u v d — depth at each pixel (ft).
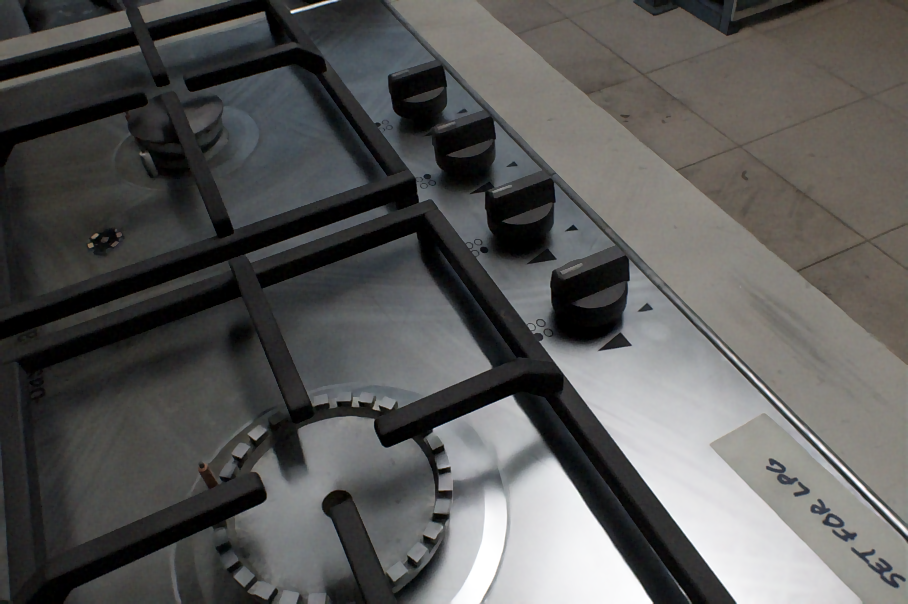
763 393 1.116
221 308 1.328
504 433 1.107
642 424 1.099
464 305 1.287
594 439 0.995
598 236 1.377
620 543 0.980
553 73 1.816
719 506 1.004
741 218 5.723
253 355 1.248
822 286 5.196
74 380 1.242
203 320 1.312
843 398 1.134
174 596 0.979
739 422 1.089
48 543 1.047
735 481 1.027
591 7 8.164
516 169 1.531
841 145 6.218
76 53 1.879
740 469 1.037
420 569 0.928
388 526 0.975
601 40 7.676
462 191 1.497
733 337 1.228
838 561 0.943
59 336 1.201
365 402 1.077
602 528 0.996
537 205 1.346
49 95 1.874
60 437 1.167
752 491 1.015
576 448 1.080
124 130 1.743
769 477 1.026
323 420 1.093
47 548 1.042
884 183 5.860
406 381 1.186
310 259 1.296
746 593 0.926
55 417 1.194
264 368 1.227
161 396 1.205
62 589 0.864
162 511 0.891
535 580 0.956
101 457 1.135
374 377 1.197
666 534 0.900
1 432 1.083
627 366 1.172
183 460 1.120
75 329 1.209
